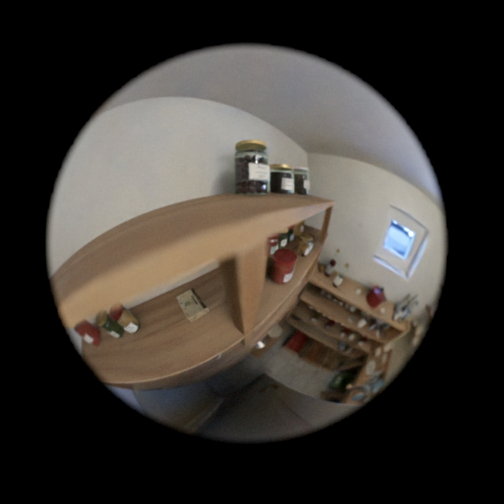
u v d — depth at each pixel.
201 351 0.169
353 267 0.681
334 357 0.651
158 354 0.115
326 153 0.515
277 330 1.273
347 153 0.346
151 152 0.141
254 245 0.100
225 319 0.269
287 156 0.515
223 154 0.294
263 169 0.218
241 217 0.089
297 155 0.581
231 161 0.328
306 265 0.473
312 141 0.411
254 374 0.784
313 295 0.959
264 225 0.098
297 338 1.245
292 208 0.132
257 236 0.097
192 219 0.091
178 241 0.055
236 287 0.116
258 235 0.097
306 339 1.185
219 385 0.560
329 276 0.812
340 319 0.616
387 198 0.262
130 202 0.162
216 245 0.071
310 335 0.961
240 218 0.087
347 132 0.152
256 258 0.109
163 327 0.201
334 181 0.609
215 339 0.208
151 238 0.059
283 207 0.133
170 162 0.199
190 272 0.063
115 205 0.126
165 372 0.074
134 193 0.162
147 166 0.156
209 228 0.070
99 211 0.084
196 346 0.179
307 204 0.185
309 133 0.325
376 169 0.246
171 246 0.051
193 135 0.193
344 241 0.718
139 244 0.052
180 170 0.233
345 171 0.489
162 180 0.210
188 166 0.243
